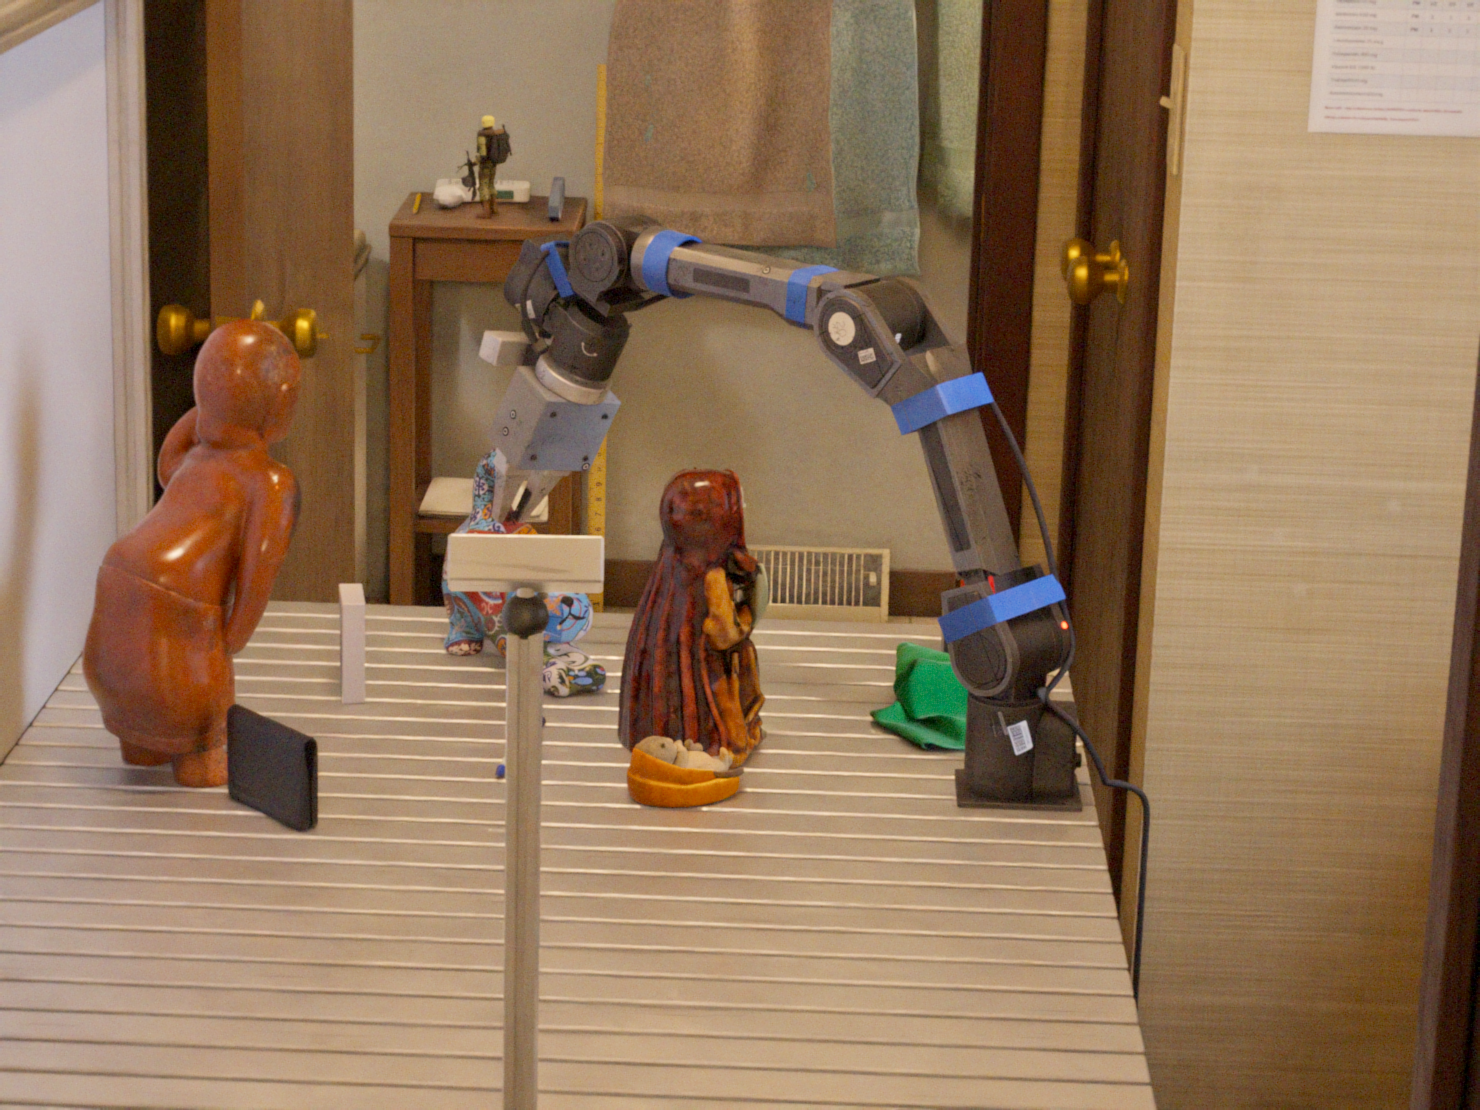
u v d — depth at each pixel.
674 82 5.312
